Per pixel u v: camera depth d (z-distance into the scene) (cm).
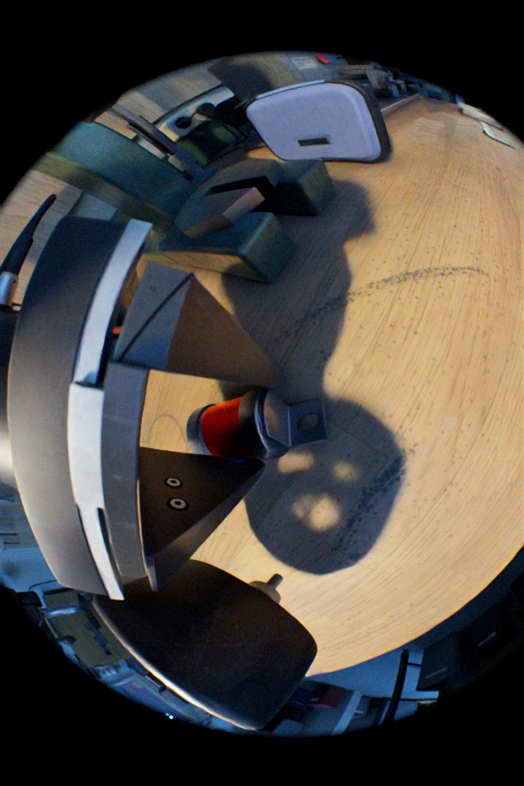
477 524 8.3
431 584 8.6
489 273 8.8
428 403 10.7
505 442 8.2
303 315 14.3
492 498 8.1
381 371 12.0
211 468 10.3
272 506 14.1
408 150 10.6
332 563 11.9
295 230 15.3
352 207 13.3
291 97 5.1
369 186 12.7
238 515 15.1
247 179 10.6
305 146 12.4
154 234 22.0
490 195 7.3
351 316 13.0
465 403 9.7
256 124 9.6
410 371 11.3
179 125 13.4
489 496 8.2
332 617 11.0
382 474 11.4
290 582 12.9
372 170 12.5
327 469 12.8
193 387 18.0
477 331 9.5
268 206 15.3
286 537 13.4
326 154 12.8
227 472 10.4
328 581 11.7
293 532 13.2
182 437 18.2
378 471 11.5
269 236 12.2
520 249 7.0
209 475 9.5
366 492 11.7
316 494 12.9
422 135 9.2
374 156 11.0
